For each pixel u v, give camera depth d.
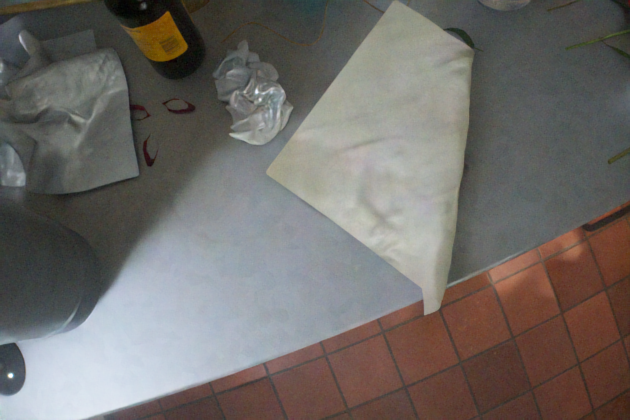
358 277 0.541
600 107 0.562
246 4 0.599
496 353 1.356
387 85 0.571
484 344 1.362
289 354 1.379
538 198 0.547
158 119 0.578
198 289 0.545
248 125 0.551
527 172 0.552
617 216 0.629
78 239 0.529
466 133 0.550
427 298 0.532
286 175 0.560
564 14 0.584
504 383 1.341
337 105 0.571
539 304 1.373
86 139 0.576
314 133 0.566
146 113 0.580
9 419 0.525
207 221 0.557
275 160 0.563
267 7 0.597
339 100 0.572
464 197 0.550
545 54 0.575
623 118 0.558
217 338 0.536
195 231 0.555
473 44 0.578
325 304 0.538
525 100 0.566
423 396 1.346
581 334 1.352
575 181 0.548
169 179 0.566
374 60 0.578
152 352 0.535
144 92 0.585
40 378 0.533
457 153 0.539
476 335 1.367
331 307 0.537
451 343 1.368
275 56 0.585
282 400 1.359
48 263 0.425
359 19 0.589
